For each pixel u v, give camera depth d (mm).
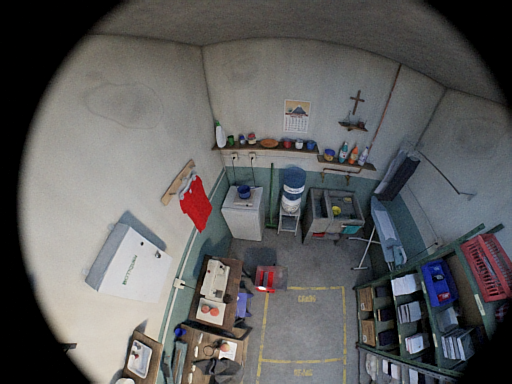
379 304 1221
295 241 2389
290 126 1362
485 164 445
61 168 197
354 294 1753
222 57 832
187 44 593
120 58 265
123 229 444
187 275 1089
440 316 474
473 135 503
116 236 417
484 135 413
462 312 452
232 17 357
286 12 332
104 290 286
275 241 2388
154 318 608
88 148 286
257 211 1756
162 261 662
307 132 1396
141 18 175
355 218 1790
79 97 190
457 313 451
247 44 752
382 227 1537
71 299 191
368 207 2221
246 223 1938
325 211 1817
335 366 1087
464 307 453
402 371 500
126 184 512
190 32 426
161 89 575
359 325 1353
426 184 1105
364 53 686
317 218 1666
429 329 663
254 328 1490
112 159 410
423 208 1145
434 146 944
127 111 418
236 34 596
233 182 2072
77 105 194
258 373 1070
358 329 1394
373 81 853
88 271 287
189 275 1121
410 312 718
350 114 1161
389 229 1513
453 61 243
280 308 1687
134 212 577
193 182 1084
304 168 1774
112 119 356
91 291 280
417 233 1200
